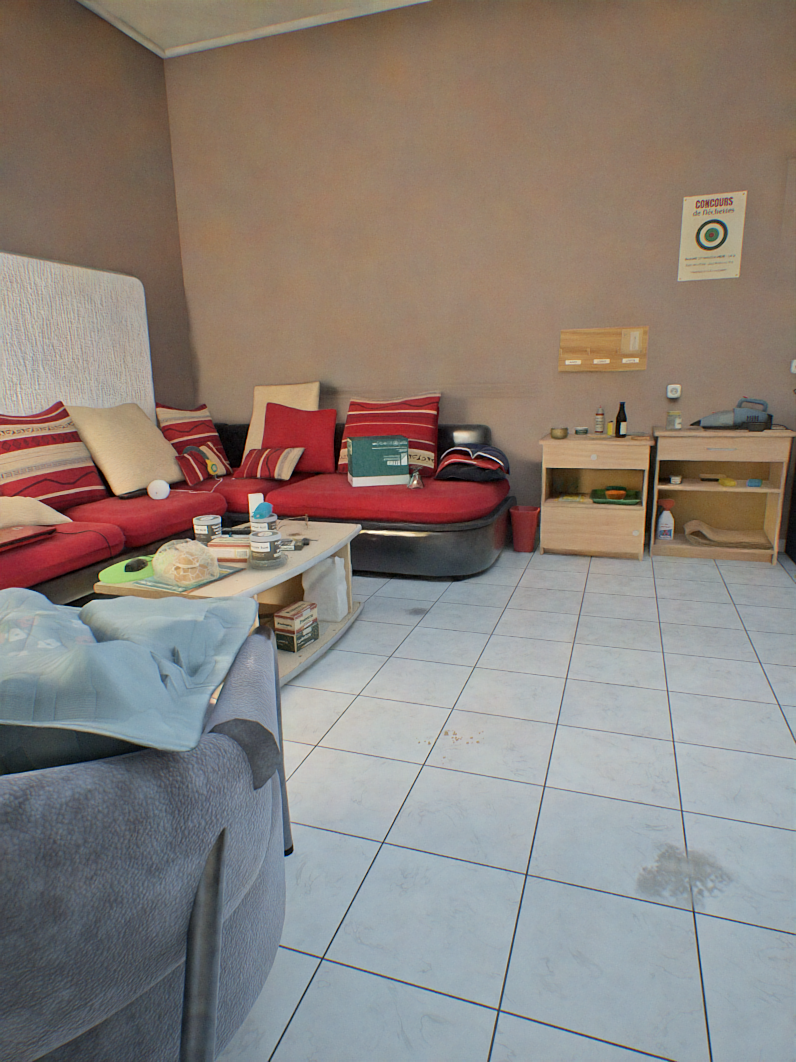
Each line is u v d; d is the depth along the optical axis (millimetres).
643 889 1334
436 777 1723
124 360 3845
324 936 1241
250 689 869
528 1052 1020
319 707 2104
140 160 4157
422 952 1202
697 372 3684
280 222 4290
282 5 3776
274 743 774
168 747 645
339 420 4466
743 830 1497
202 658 971
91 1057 699
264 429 4144
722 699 2091
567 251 3765
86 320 3556
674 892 1324
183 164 4423
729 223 3475
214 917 709
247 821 770
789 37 3222
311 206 4198
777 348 3532
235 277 4483
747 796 1615
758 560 3546
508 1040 1039
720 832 1493
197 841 696
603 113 3553
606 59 3493
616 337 3774
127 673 708
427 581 3360
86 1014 644
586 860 1417
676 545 3635
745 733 1893
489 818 1559
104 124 3864
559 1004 1096
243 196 4334
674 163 3498
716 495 3781
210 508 3393
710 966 1159
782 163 3344
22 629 913
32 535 2443
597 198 3654
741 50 3296
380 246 4110
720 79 3350
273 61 4072
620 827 1517
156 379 4410
